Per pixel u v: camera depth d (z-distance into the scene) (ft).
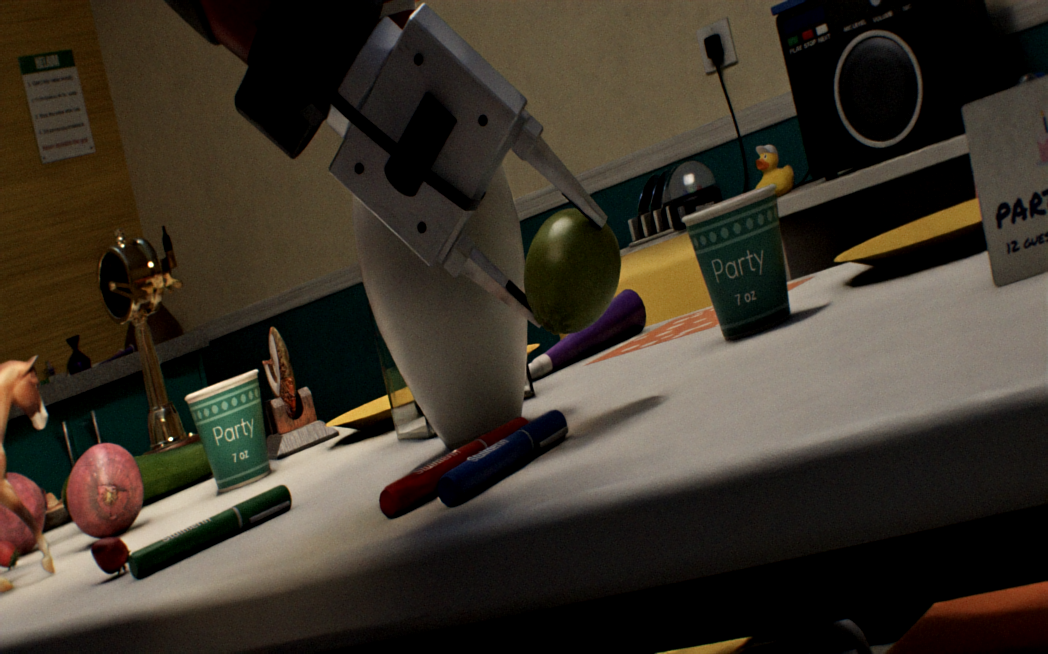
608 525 2.491
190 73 14.809
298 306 14.486
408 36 3.250
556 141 12.661
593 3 12.267
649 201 11.706
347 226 14.023
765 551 2.345
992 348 2.417
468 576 2.666
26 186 14.438
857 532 2.256
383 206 3.380
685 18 11.845
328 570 2.854
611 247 3.344
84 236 14.911
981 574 2.354
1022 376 2.119
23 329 14.146
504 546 2.613
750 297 3.828
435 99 3.278
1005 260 3.044
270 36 3.227
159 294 6.159
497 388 3.636
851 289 4.014
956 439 2.145
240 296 14.902
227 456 4.925
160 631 3.138
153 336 14.450
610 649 2.760
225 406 4.904
